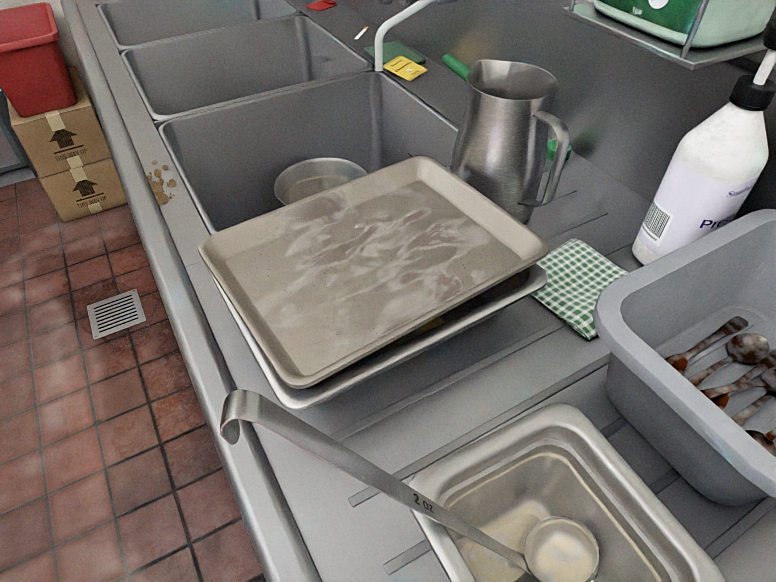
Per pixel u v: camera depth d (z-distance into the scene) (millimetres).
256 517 436
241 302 513
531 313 615
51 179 2028
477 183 675
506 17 890
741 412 502
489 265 577
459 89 1030
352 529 443
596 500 396
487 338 589
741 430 375
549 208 758
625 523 374
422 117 1001
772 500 455
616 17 569
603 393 537
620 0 555
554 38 815
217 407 511
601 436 395
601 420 515
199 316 596
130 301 1847
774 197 609
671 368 414
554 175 615
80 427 1500
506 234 603
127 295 1868
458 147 680
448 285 555
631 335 438
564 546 423
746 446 366
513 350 575
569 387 543
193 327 582
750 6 503
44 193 2319
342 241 605
